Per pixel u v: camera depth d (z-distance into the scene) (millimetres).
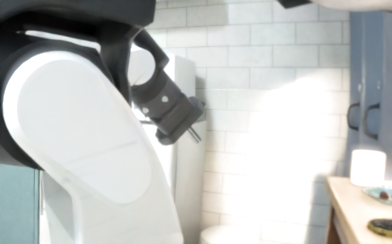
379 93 886
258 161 1578
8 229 1645
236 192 1634
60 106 271
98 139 279
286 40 1495
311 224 1451
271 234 1546
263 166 1566
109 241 296
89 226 291
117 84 335
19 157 296
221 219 1673
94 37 424
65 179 284
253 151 1589
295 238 1488
